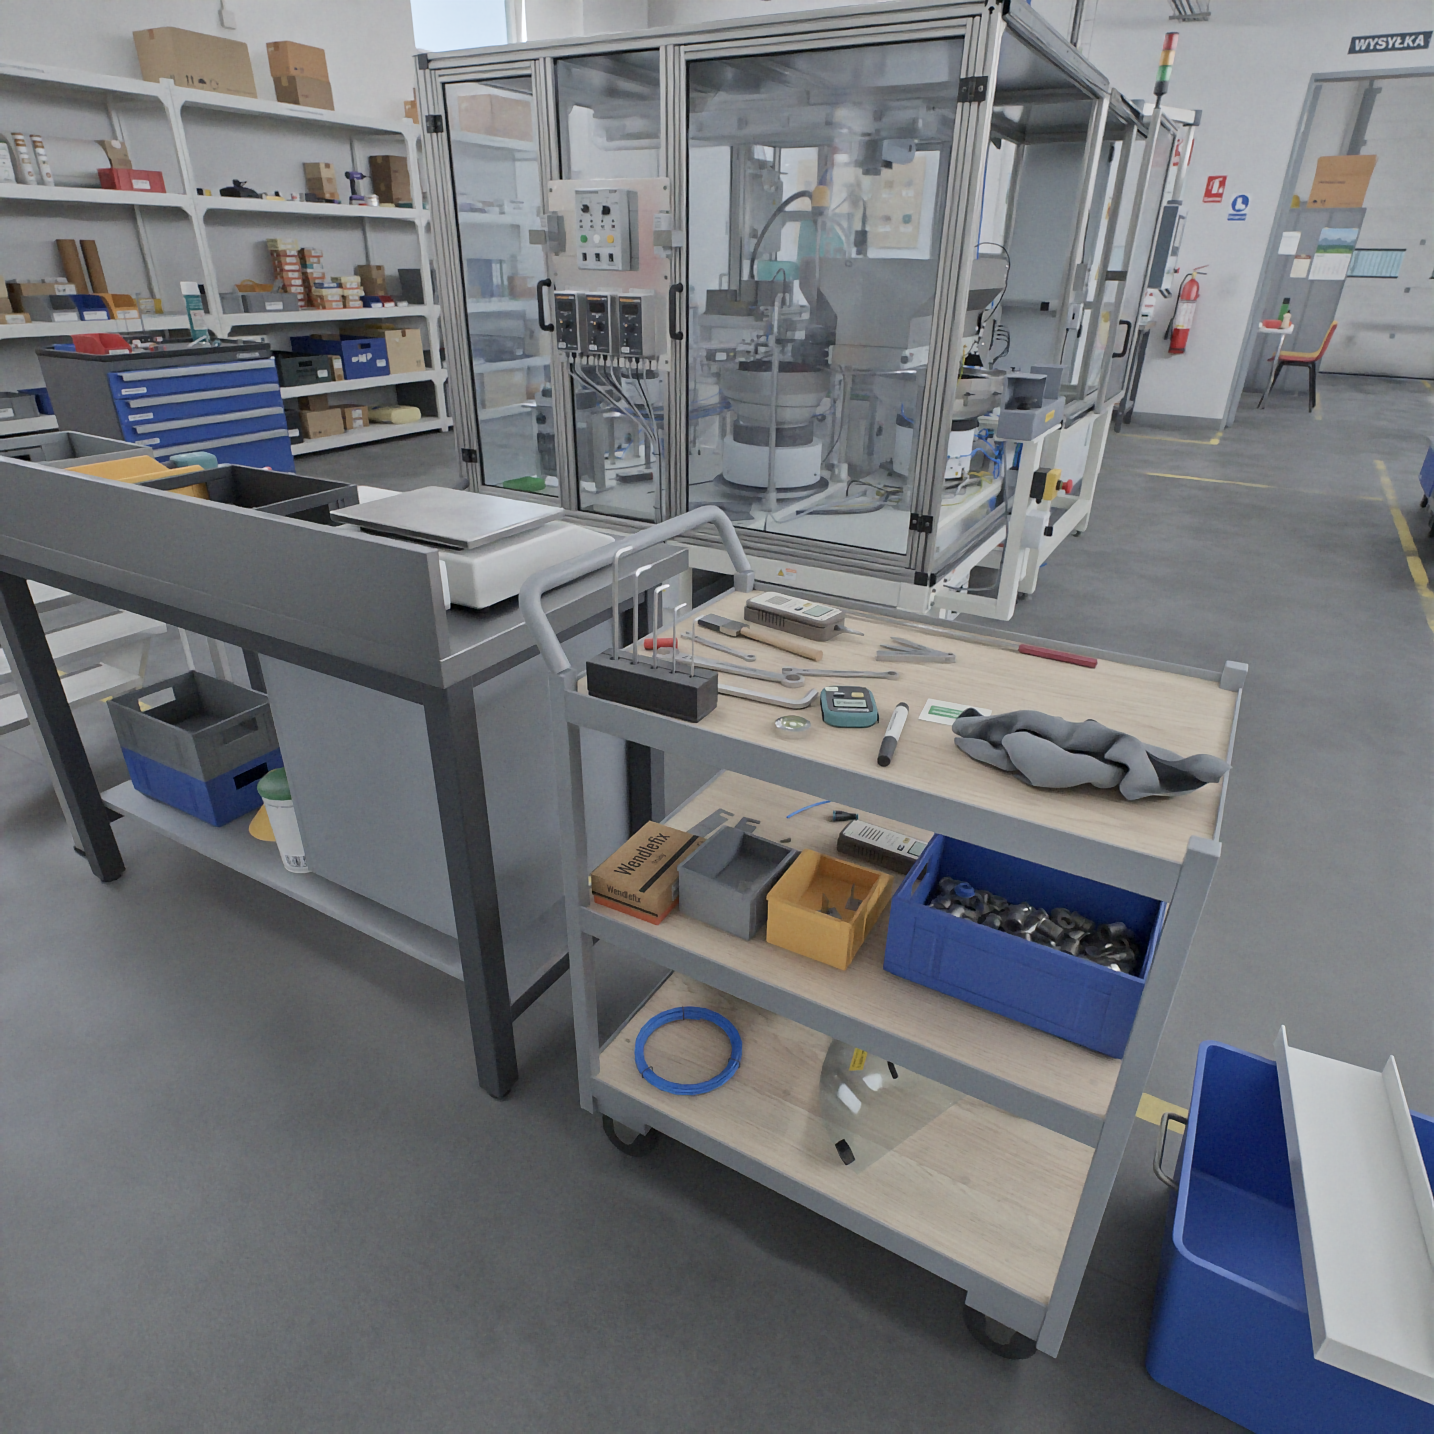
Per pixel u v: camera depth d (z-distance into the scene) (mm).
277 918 2009
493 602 1303
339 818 1623
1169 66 3962
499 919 1448
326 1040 1702
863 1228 1192
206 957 1896
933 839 1190
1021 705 1090
